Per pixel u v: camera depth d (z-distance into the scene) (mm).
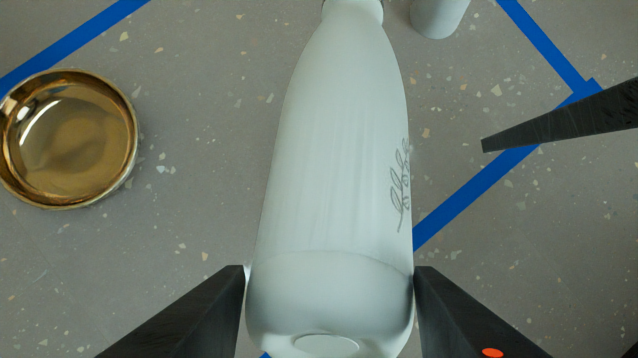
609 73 581
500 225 545
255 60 552
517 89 570
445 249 536
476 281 534
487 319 128
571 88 574
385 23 570
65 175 502
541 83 573
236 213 526
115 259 510
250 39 556
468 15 579
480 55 573
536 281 538
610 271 546
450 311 134
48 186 495
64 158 505
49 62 535
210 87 544
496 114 563
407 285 183
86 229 513
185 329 121
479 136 558
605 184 560
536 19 584
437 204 543
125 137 509
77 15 545
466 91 565
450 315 131
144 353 107
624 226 555
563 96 573
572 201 555
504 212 547
